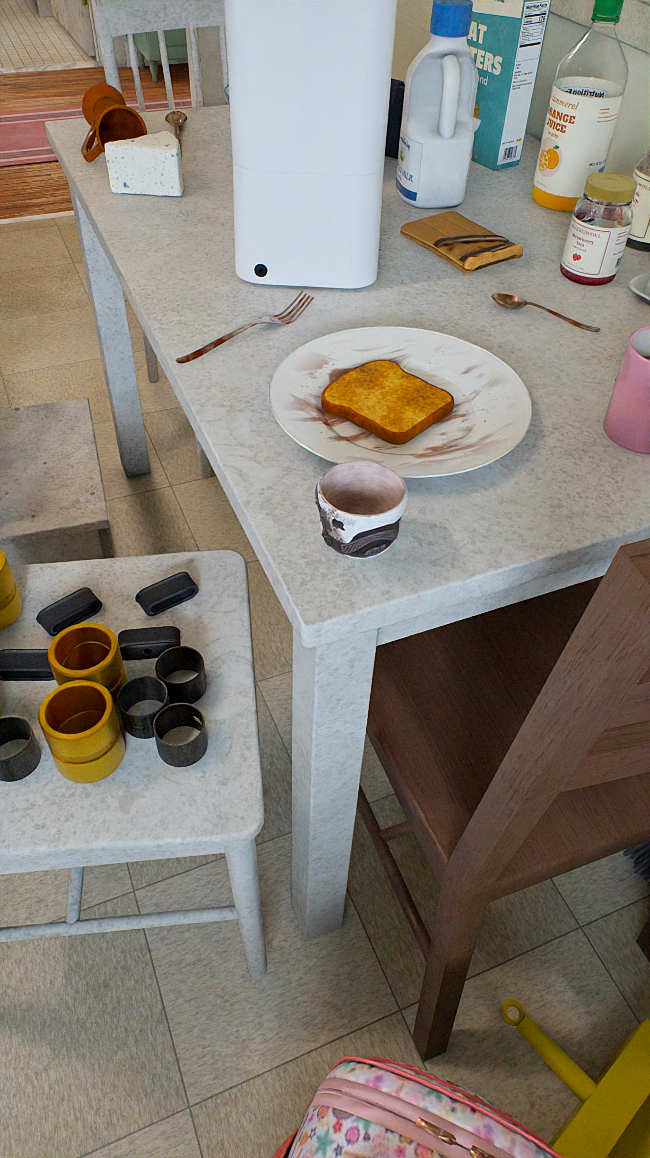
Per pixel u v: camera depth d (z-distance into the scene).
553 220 1.205
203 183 1.257
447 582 0.680
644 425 0.787
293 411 0.815
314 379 0.864
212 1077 1.075
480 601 0.788
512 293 1.041
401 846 1.308
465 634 1.027
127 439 1.851
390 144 1.330
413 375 0.866
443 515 0.739
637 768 0.659
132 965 1.168
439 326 0.976
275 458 0.788
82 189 1.225
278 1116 1.047
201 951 1.185
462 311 1.004
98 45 4.193
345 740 0.830
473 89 1.160
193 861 1.278
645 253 1.137
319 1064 1.090
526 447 0.814
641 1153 1.030
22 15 4.884
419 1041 1.087
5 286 2.550
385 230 1.160
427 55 1.108
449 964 0.898
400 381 0.857
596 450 0.815
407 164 1.186
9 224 2.863
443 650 1.008
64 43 4.492
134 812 0.844
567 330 0.980
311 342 0.898
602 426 0.844
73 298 2.512
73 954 1.176
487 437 0.799
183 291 1.015
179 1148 1.020
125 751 0.893
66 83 3.998
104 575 1.077
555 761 0.560
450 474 0.745
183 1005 1.134
